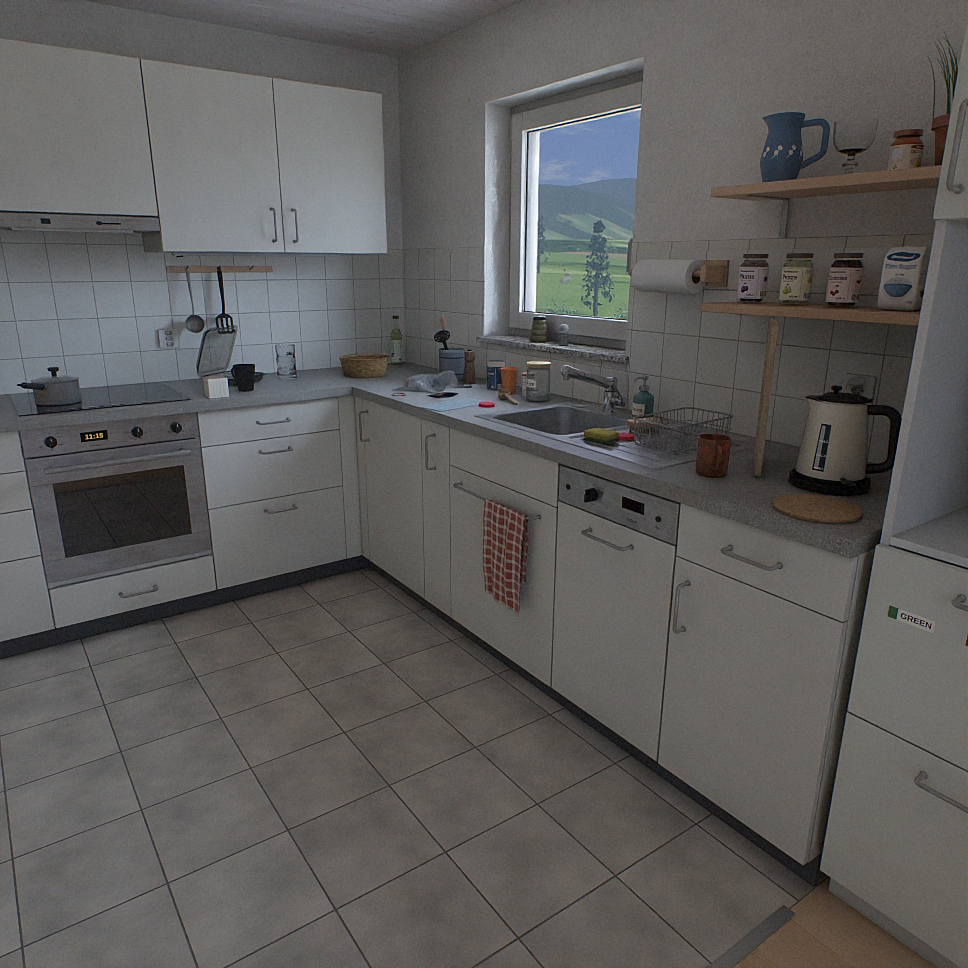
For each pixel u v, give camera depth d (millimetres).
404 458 2944
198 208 2915
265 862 1810
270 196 3062
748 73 2101
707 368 2376
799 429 2145
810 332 2067
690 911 1676
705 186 2280
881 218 1871
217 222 2968
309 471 3196
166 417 2799
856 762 1544
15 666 2685
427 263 3655
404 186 3732
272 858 1822
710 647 1794
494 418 2527
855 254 1814
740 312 2003
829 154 1951
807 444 1740
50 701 2471
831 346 2024
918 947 1567
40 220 2622
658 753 2019
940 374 1380
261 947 1585
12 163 2540
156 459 2762
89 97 2621
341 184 3223
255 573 3165
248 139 2960
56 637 2893
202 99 2830
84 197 2685
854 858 1586
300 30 3179
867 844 1554
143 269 3160
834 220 1969
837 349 2011
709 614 1779
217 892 1723
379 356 3588
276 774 2121
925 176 1576
